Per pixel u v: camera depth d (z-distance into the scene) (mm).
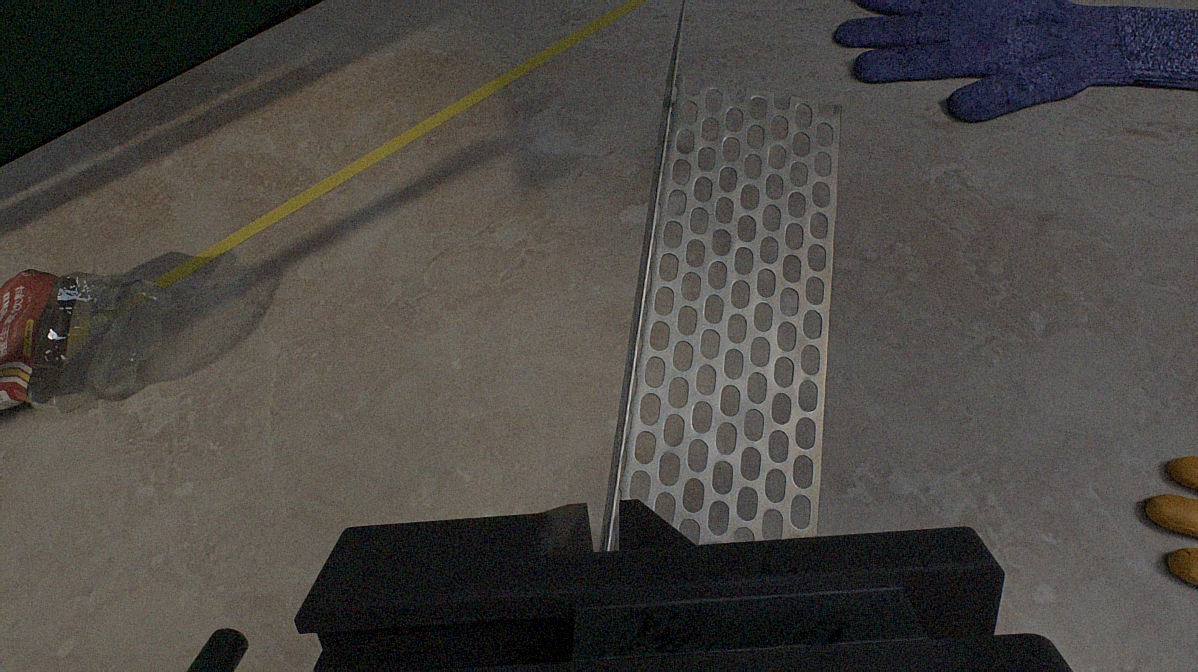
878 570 82
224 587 356
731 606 82
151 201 508
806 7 543
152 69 572
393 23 588
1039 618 311
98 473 397
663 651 77
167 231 490
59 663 345
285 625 343
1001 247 412
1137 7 489
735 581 83
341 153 513
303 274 457
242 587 355
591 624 82
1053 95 459
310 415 402
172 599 356
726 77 512
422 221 470
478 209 471
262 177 509
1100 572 318
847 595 82
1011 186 434
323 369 418
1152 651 300
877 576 82
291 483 382
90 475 397
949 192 437
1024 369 372
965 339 384
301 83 560
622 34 550
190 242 483
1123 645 302
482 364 408
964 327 388
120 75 561
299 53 581
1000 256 409
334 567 92
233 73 576
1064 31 482
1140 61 463
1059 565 321
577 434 379
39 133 552
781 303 408
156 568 365
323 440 393
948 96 479
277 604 349
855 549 86
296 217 484
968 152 452
